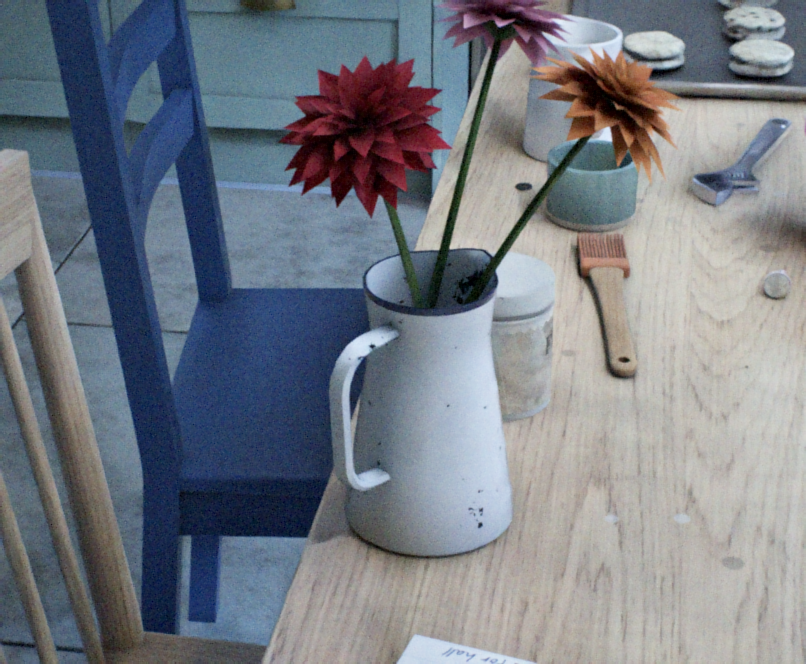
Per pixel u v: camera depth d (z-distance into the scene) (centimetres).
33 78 330.7
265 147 335.7
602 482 103.7
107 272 153.6
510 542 98.2
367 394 96.0
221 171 339.6
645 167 87.6
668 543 98.0
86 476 132.9
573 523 99.9
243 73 323.2
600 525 99.7
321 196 336.6
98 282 303.3
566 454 106.5
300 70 321.0
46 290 126.5
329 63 319.5
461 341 92.6
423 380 93.2
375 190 78.6
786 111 159.2
